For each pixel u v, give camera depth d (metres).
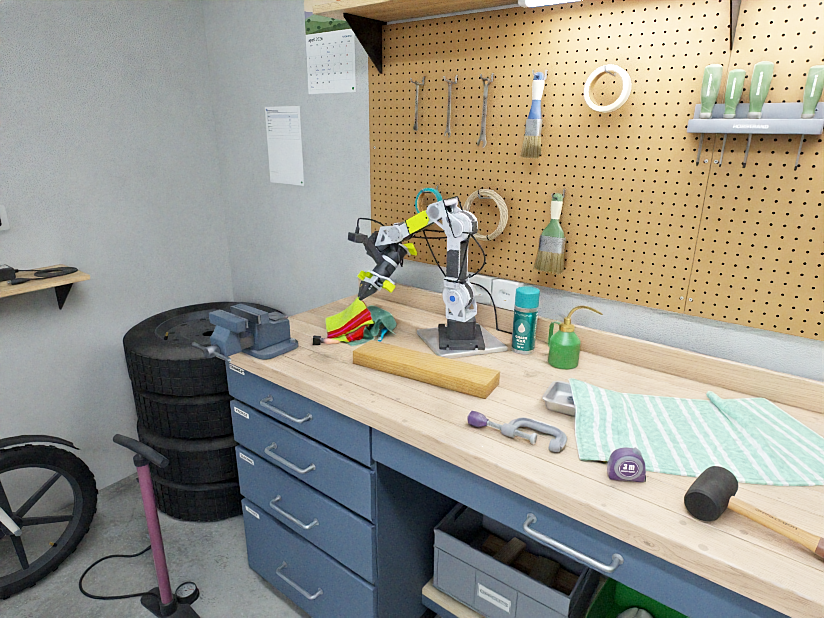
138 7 2.035
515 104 1.466
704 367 1.312
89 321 2.126
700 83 1.189
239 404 1.591
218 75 2.275
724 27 1.137
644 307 1.411
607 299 1.468
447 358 1.364
